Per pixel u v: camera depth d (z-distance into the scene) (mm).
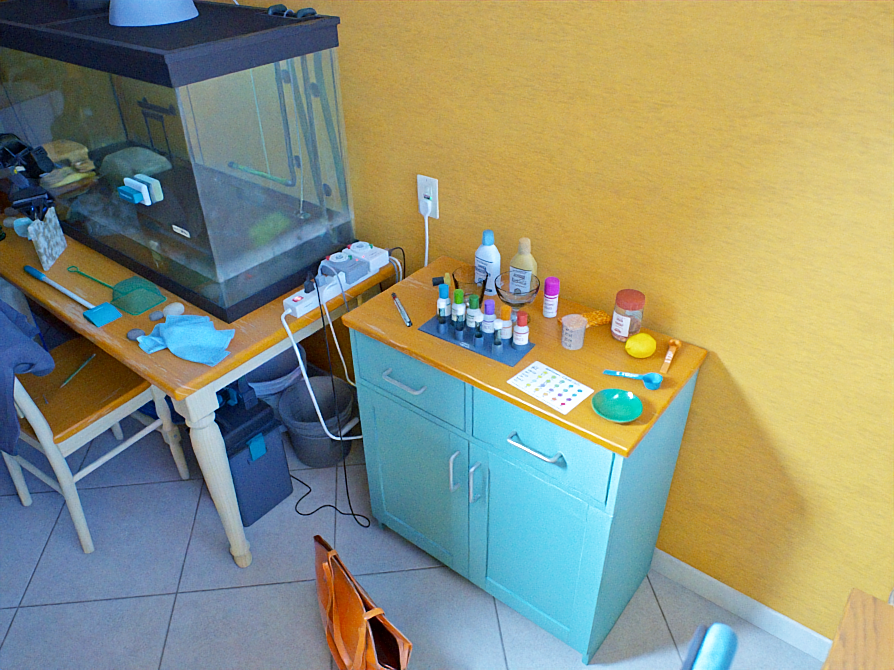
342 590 1629
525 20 1431
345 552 2032
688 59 1258
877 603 1022
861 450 1395
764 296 1378
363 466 2327
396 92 1754
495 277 1670
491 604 1876
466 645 1777
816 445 1456
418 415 1643
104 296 1821
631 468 1352
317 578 1720
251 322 1698
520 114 1548
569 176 1542
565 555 1540
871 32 1059
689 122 1312
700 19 1212
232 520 1871
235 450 1958
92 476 2309
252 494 2073
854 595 1035
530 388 1395
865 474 1413
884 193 1153
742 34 1180
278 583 1946
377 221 2037
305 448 2261
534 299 1668
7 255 2040
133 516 2160
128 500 2216
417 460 1754
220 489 1789
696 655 819
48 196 1928
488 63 1538
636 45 1308
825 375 1371
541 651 1758
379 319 1624
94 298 1814
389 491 1926
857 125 1132
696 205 1382
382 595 1907
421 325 1598
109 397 1953
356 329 1620
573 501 1424
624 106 1381
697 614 1833
